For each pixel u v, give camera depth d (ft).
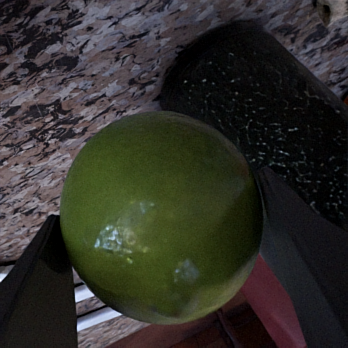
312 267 0.305
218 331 12.753
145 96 0.933
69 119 0.900
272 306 1.546
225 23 0.877
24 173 0.961
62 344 0.429
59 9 0.728
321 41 1.015
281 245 0.389
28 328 0.377
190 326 12.235
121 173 0.396
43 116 0.870
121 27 0.795
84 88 0.859
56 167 0.984
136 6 0.777
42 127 0.888
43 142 0.918
